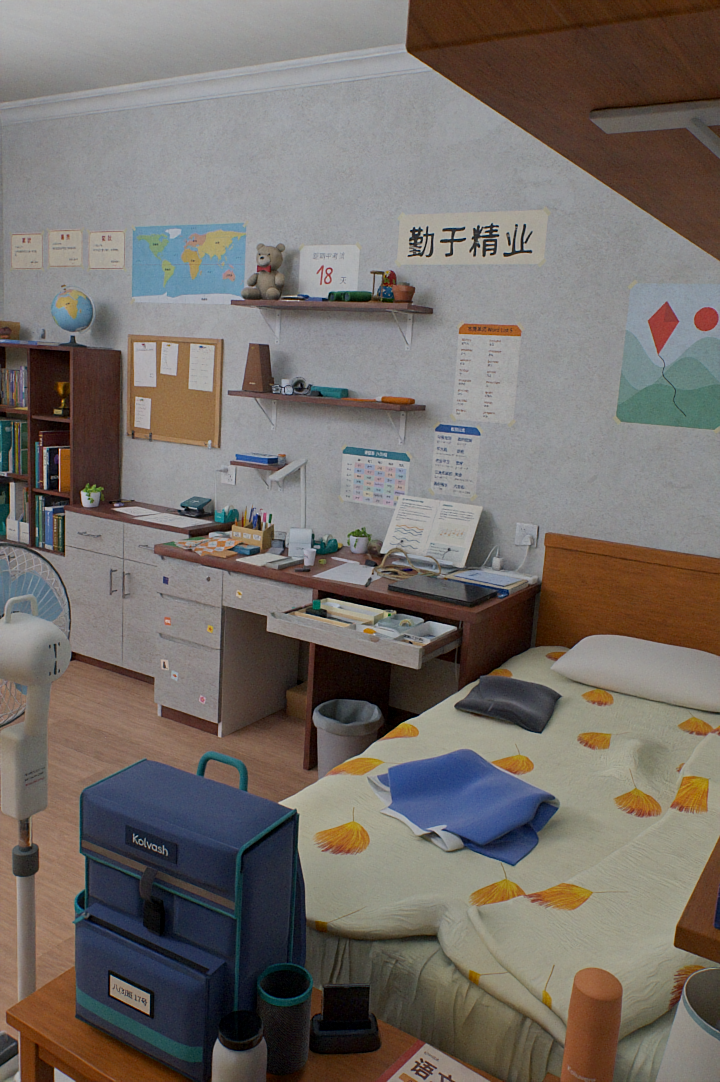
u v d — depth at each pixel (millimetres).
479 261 3432
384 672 3820
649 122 372
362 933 1603
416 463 3692
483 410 3504
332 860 1801
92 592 4273
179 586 3651
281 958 1430
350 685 3591
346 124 3658
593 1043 1193
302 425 3968
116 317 4478
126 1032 1366
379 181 3613
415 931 1597
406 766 2111
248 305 3795
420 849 1865
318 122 3725
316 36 3388
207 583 3568
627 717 2674
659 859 1857
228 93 3933
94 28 3453
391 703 3911
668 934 1579
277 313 3954
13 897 2525
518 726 2551
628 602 3246
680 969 1482
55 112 4492
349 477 3872
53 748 3477
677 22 278
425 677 3803
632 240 3128
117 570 4162
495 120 3329
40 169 4625
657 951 1510
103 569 4212
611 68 322
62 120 4497
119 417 4521
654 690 2790
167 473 4433
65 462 4432
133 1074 1361
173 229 4209
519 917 1627
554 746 2431
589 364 3263
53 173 4579
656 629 3205
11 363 4905
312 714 3382
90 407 4355
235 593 3497
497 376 3455
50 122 4543
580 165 471
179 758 3460
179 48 3617
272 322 3981
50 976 2218
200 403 4246
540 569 3466
